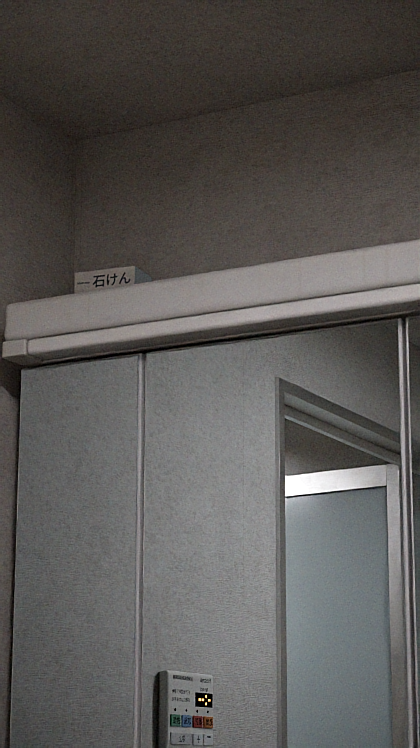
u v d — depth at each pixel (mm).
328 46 2186
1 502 2235
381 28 2133
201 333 2076
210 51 2202
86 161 2495
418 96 2247
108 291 2141
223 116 2393
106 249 2443
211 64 2242
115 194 2457
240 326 2043
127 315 2117
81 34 2153
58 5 2072
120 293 2130
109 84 2308
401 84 2263
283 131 2339
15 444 2279
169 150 2426
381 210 2237
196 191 2388
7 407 2272
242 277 2047
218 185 2372
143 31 2143
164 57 2220
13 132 2361
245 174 2354
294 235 2294
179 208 2396
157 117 2423
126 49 2196
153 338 2101
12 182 2345
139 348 2153
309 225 2286
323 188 2288
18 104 2378
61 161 2466
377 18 2105
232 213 2351
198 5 2071
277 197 2320
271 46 2186
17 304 2209
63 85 2312
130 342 2121
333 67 2250
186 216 2387
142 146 2451
